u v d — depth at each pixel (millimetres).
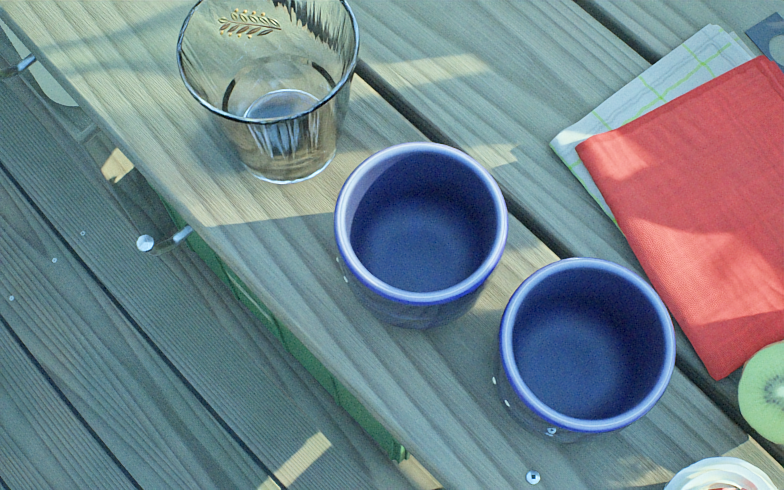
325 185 482
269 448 1236
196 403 1258
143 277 1324
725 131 487
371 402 442
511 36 517
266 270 464
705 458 431
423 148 415
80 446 1231
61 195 1370
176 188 480
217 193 479
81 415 1250
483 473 428
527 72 508
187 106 498
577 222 475
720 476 386
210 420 1249
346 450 1089
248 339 1138
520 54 513
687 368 454
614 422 370
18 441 1231
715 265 458
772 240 463
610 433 378
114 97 500
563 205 479
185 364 1277
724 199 472
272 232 472
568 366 440
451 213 460
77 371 1271
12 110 1425
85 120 889
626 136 484
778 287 454
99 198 1369
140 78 505
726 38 516
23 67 590
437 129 496
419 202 462
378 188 437
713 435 435
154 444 1235
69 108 894
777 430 413
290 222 474
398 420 437
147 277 1324
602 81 507
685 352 450
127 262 1332
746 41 519
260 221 474
